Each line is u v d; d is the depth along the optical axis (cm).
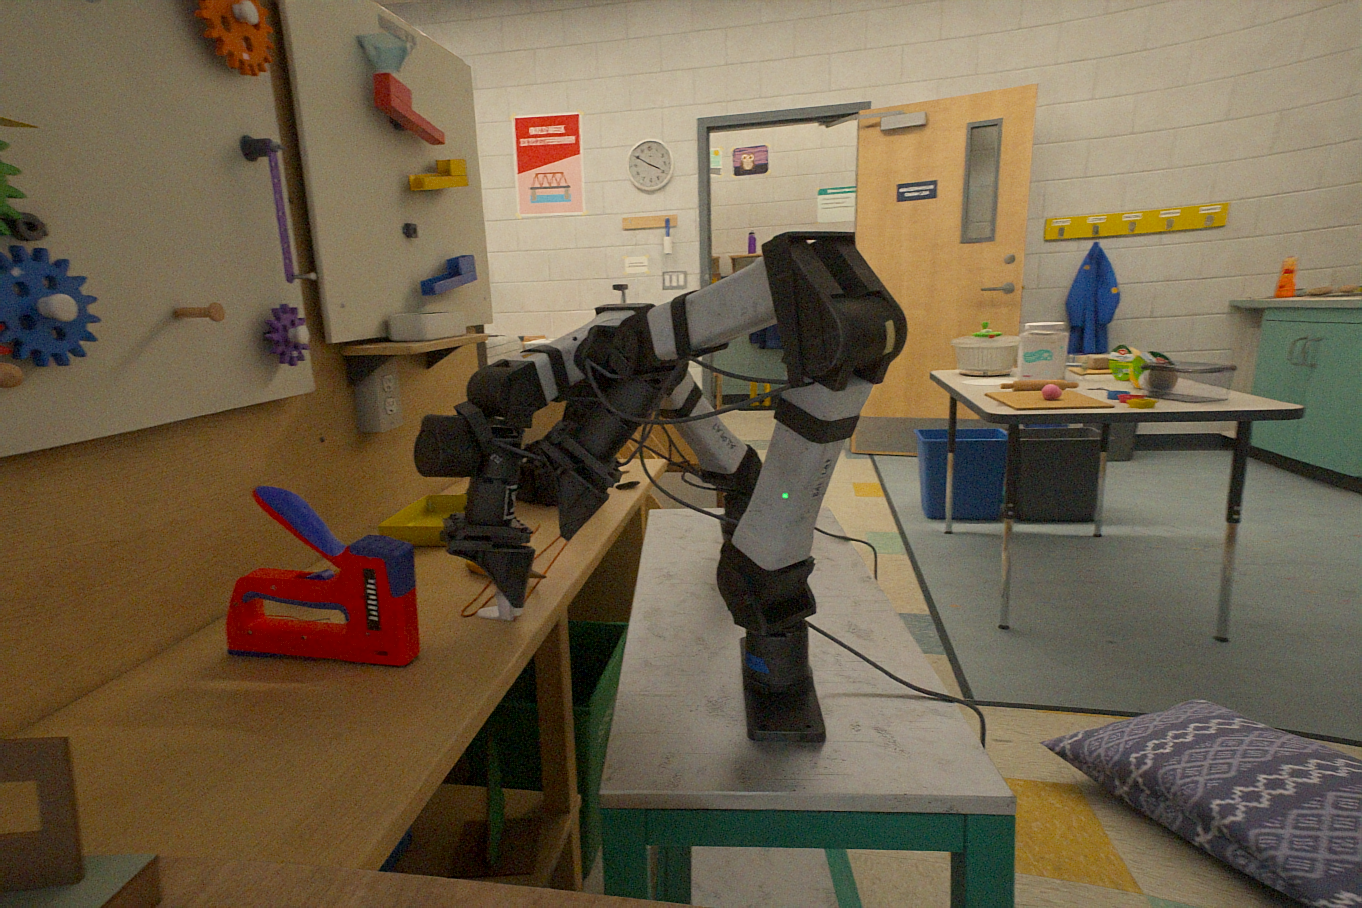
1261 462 456.0
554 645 123.4
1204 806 157.3
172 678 88.2
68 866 48.3
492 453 93.9
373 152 136.0
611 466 93.9
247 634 91.5
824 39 483.9
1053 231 479.2
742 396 755.6
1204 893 153.5
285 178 118.1
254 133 107.2
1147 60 456.8
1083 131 468.1
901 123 467.9
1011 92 446.6
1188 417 228.3
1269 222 461.7
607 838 68.2
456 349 158.1
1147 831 167.3
